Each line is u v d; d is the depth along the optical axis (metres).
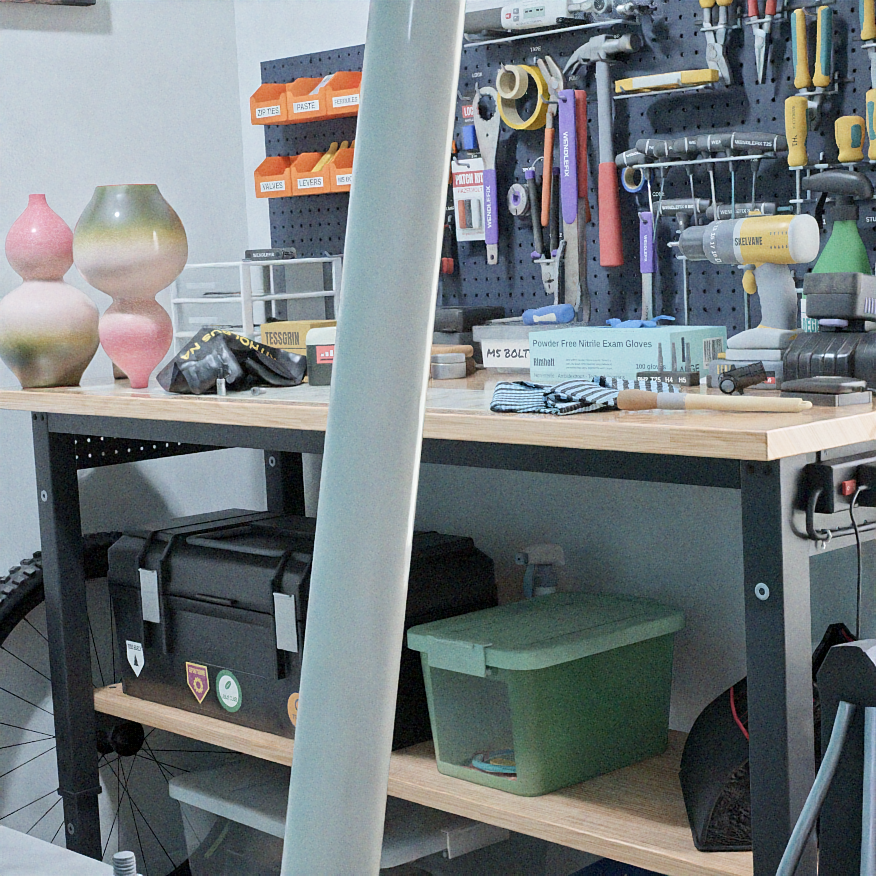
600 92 2.563
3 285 2.969
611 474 1.966
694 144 2.409
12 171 2.971
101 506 3.119
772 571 1.819
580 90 2.562
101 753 3.097
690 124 2.496
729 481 1.848
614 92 2.590
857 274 2.036
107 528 3.129
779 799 1.845
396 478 0.528
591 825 2.151
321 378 2.529
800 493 1.827
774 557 1.815
